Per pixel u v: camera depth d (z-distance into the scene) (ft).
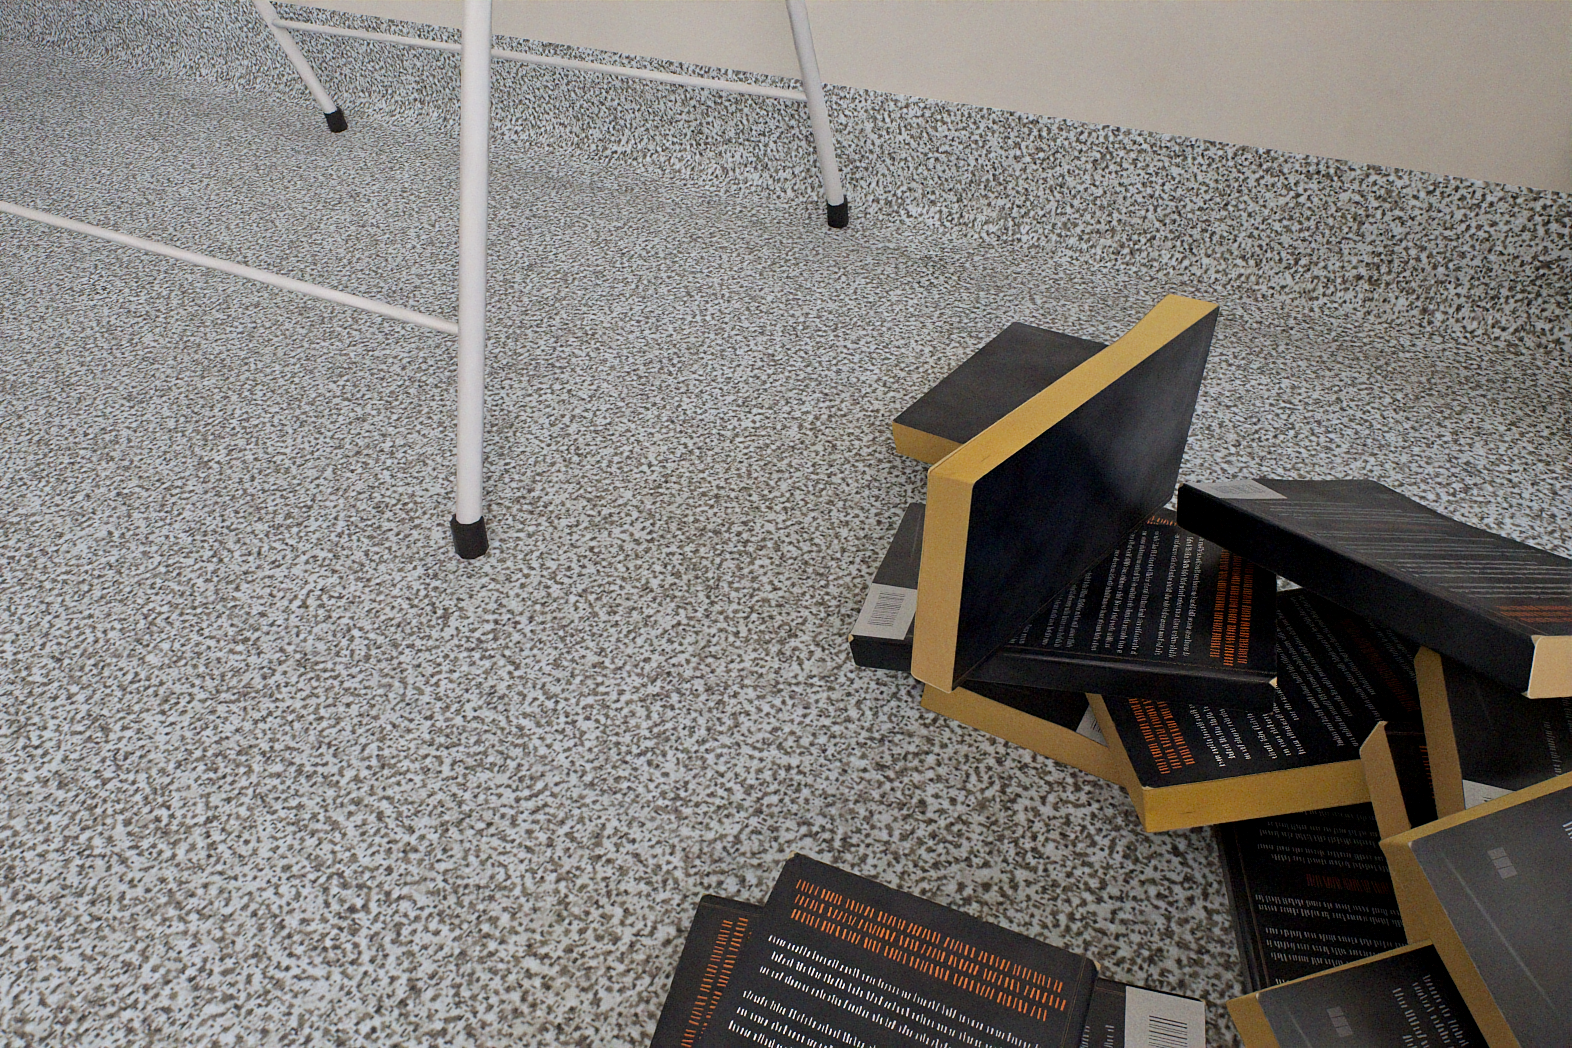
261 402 2.530
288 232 3.249
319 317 2.835
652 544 2.084
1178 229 2.800
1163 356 1.513
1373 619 1.312
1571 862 1.028
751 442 2.328
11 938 1.500
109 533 2.178
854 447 2.299
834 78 3.065
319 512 2.203
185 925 1.505
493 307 2.838
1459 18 2.268
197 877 1.562
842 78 3.053
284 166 3.658
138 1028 1.395
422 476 2.283
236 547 2.128
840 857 1.545
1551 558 1.431
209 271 3.069
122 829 1.631
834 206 3.070
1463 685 1.268
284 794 1.668
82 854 1.600
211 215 3.369
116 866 1.582
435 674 1.848
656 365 2.584
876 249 3.005
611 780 1.663
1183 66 2.589
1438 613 1.218
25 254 3.206
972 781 1.635
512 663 1.860
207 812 1.649
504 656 1.873
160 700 1.828
